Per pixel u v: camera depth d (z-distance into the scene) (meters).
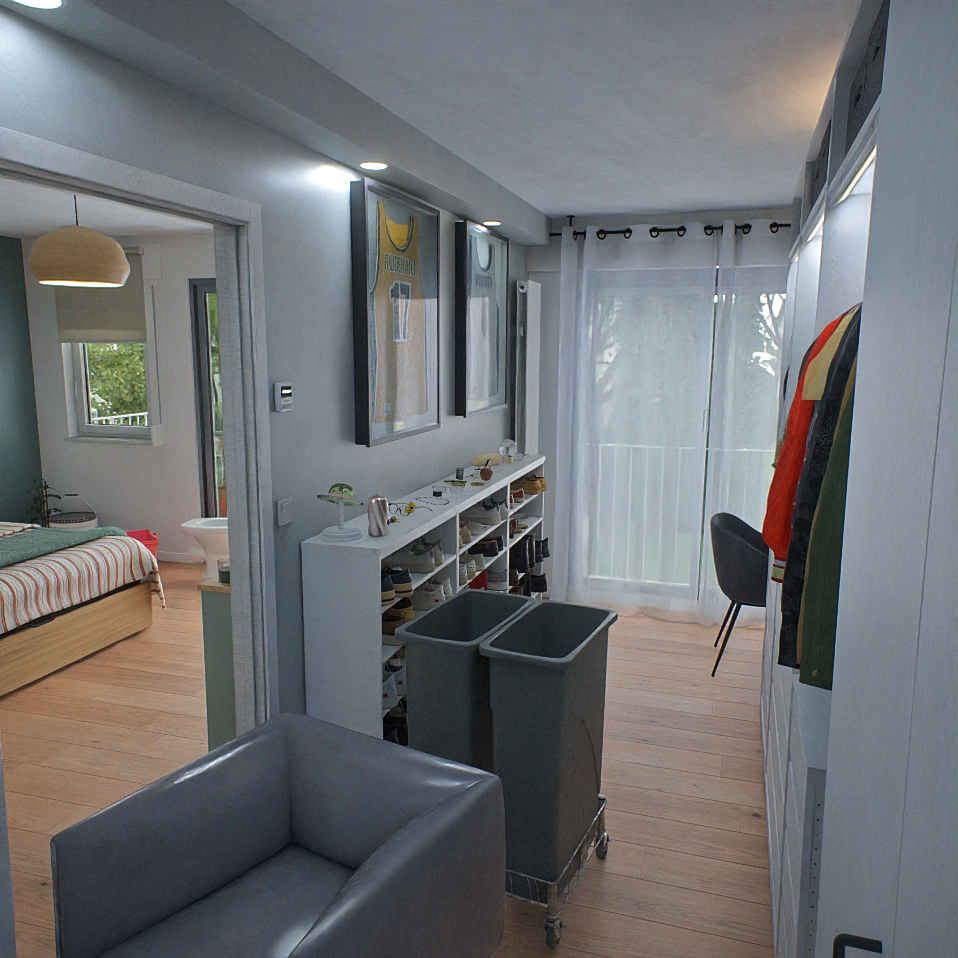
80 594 4.453
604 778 3.333
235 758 2.054
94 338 6.461
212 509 6.441
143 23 1.684
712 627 5.111
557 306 5.372
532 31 2.101
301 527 2.720
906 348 0.776
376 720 2.729
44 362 6.661
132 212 5.115
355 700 2.742
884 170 0.976
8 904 1.674
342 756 2.085
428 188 3.314
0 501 6.480
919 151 0.777
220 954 1.706
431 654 2.430
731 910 2.576
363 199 2.906
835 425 1.408
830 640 1.382
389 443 3.371
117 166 1.841
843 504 1.321
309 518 2.768
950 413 0.602
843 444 1.298
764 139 3.198
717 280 5.130
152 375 6.379
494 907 1.949
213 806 1.935
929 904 0.595
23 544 4.692
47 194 4.533
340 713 2.767
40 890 2.664
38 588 4.185
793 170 3.767
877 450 0.901
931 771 0.604
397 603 2.997
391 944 1.587
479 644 2.380
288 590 2.662
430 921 1.702
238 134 2.281
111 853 1.762
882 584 0.829
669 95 2.634
